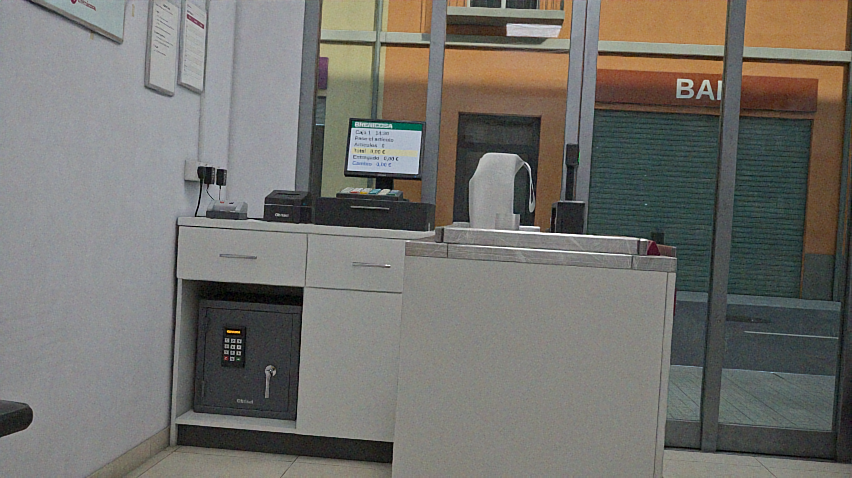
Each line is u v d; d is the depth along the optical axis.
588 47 3.542
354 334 3.049
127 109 2.650
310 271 3.058
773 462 3.413
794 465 3.385
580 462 1.745
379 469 3.018
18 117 2.053
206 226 3.090
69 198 2.324
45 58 2.157
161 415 3.082
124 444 2.777
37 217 2.166
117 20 2.516
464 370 1.762
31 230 2.142
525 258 1.746
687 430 3.539
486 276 1.754
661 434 1.729
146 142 2.808
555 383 1.746
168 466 2.906
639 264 1.726
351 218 3.060
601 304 1.734
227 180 3.662
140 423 2.897
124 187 2.663
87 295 2.462
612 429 1.738
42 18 2.131
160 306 3.013
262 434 3.139
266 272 3.073
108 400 2.640
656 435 1.732
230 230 3.082
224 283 3.617
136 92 2.707
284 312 3.204
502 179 3.145
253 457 3.072
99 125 2.471
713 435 3.511
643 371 1.730
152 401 2.991
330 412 3.063
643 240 1.728
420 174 3.301
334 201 3.064
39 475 2.251
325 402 3.064
